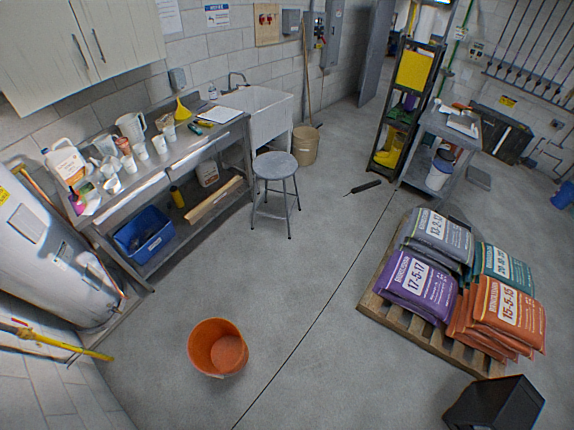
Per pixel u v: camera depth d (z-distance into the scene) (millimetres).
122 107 1263
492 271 1275
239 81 2006
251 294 1616
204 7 1298
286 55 2305
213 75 1737
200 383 1196
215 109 1579
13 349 651
